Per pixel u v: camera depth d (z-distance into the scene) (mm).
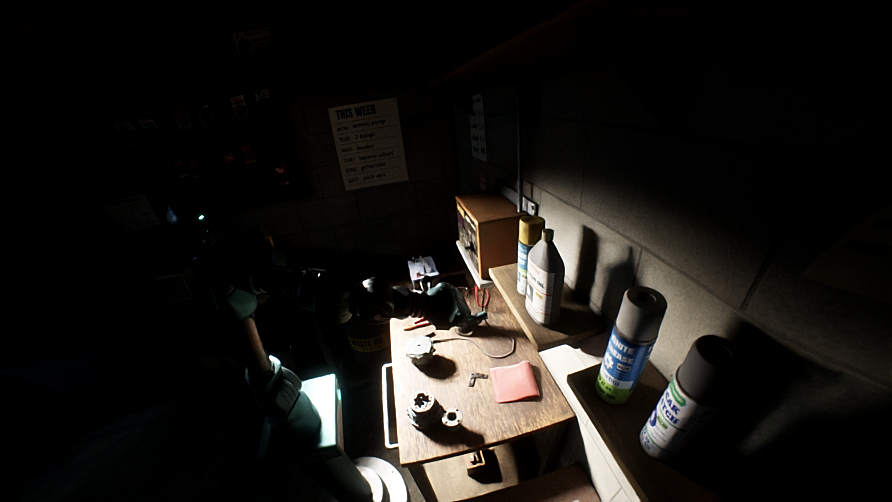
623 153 476
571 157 643
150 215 1522
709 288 345
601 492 687
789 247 241
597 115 518
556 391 903
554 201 765
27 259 1511
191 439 1500
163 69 1079
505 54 485
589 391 455
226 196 1614
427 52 1540
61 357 1340
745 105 255
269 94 1427
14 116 1221
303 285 508
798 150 225
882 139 193
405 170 1834
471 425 833
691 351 271
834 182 210
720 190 306
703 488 289
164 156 1404
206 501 1205
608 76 457
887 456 224
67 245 1491
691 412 269
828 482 254
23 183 1295
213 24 1210
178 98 1297
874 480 233
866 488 238
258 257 526
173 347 1615
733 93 264
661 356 455
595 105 516
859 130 199
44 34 997
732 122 272
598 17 248
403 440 803
